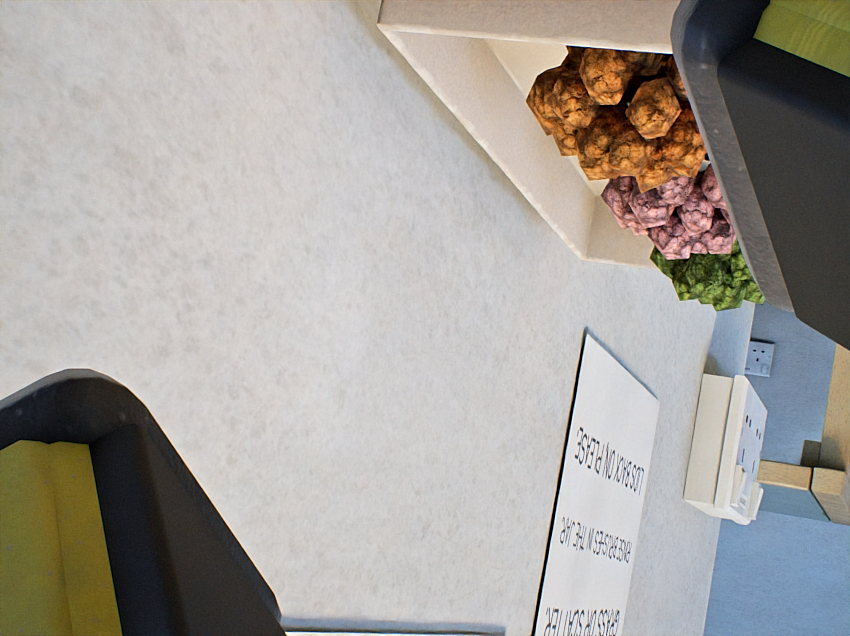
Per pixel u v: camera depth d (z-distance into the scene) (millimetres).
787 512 2816
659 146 385
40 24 267
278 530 394
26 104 266
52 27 271
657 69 386
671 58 381
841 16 80
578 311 673
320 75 381
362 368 435
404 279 458
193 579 74
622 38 351
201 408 344
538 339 614
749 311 1223
